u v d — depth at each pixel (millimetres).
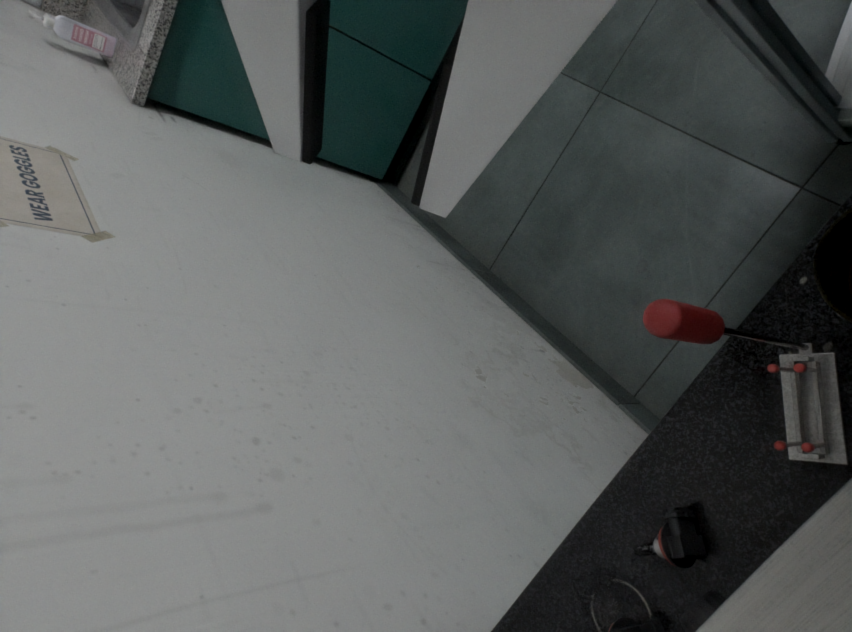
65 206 929
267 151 1736
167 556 520
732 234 1324
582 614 521
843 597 249
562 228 1627
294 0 97
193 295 888
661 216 1439
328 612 549
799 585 258
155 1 1446
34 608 443
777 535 428
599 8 83
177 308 840
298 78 109
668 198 1433
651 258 1444
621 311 1481
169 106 1640
